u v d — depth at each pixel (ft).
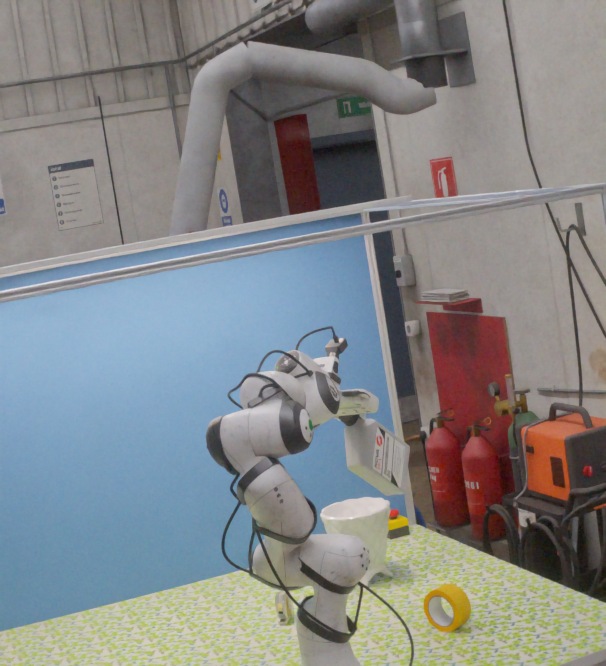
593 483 12.932
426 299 17.700
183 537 12.247
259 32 22.297
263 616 11.000
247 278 12.336
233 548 12.442
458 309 17.554
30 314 11.584
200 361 12.211
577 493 12.375
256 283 12.373
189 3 25.624
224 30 23.953
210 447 8.165
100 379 11.862
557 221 14.274
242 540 12.472
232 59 15.431
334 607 8.518
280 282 12.463
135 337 11.962
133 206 26.213
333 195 28.604
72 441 11.796
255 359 12.414
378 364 12.900
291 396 8.450
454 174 16.904
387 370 12.872
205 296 12.192
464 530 18.757
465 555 11.776
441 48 15.829
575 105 14.029
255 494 7.995
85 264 11.746
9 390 11.552
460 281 17.369
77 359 11.770
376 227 8.148
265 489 7.976
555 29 14.064
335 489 12.806
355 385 12.820
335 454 12.784
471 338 17.307
